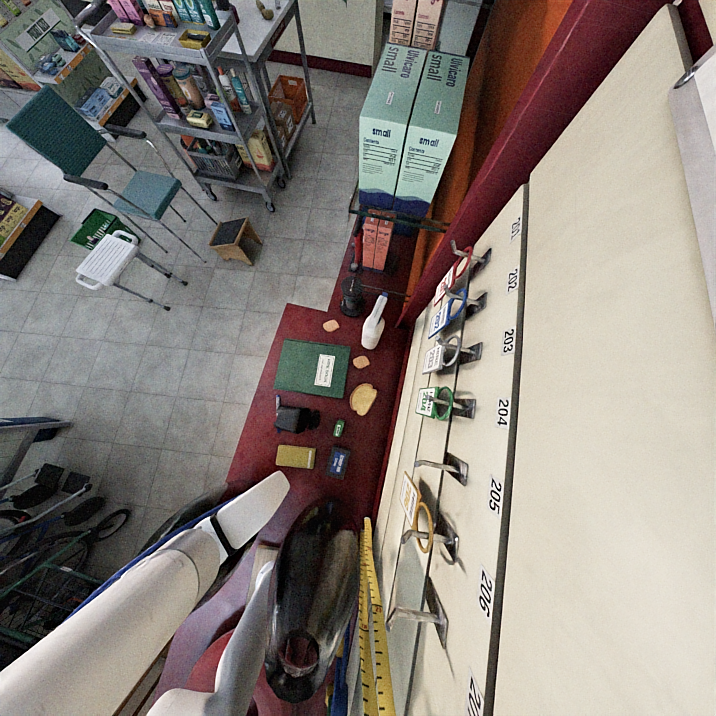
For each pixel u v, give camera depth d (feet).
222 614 1.671
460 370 0.803
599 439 0.300
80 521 3.888
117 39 3.074
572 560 0.296
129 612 0.413
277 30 4.341
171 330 5.144
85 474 4.368
